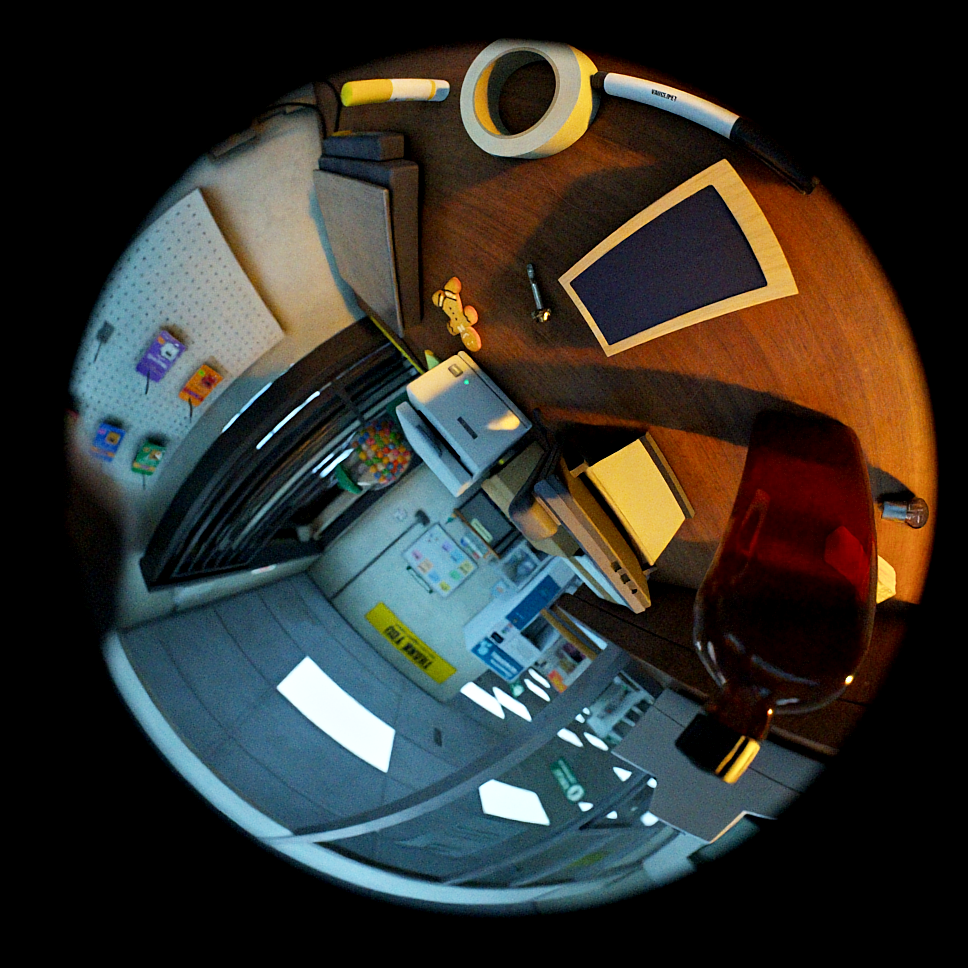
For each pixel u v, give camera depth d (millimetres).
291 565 2002
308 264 372
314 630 1911
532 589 2569
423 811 181
